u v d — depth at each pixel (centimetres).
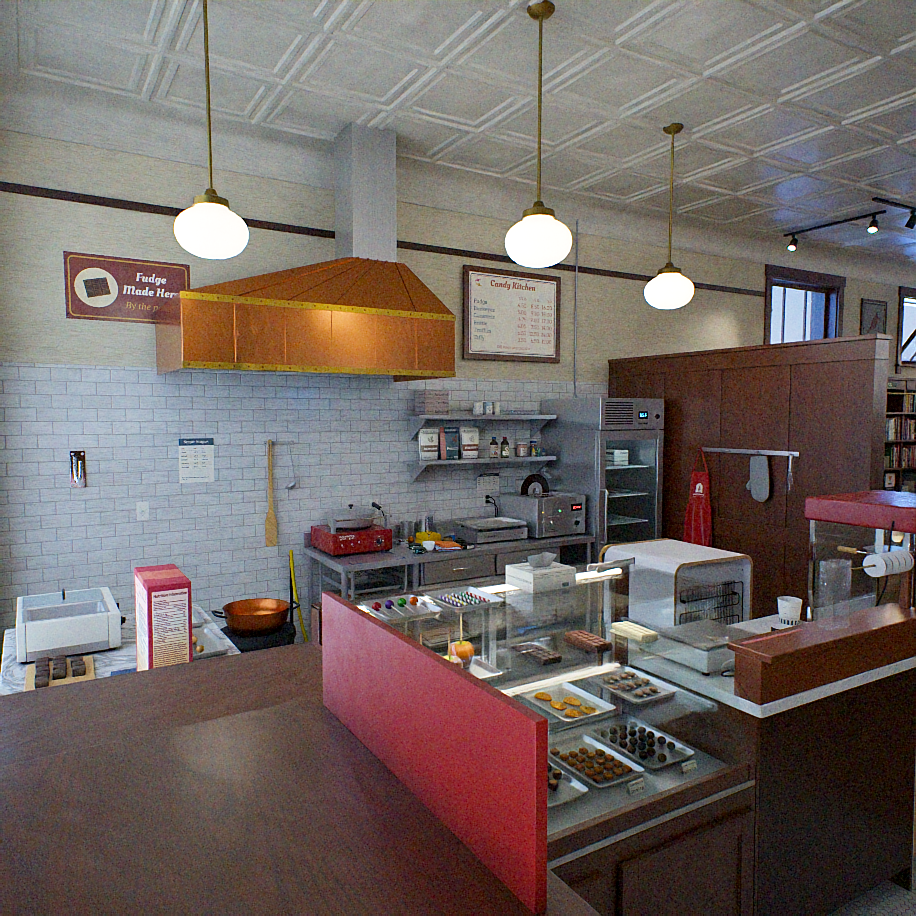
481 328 551.8
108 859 61.7
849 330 812.8
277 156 463.3
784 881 232.9
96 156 414.0
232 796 71.5
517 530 514.4
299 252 478.4
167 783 74.1
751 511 510.1
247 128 441.4
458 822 64.3
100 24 331.1
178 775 75.7
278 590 484.6
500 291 559.0
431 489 541.9
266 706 149.4
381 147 445.9
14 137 393.5
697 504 544.8
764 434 499.1
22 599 302.1
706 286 683.6
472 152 485.2
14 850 63.2
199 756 79.8
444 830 65.6
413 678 71.0
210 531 458.8
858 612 263.4
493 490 570.9
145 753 80.6
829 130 446.7
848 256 785.8
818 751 239.0
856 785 252.0
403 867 60.3
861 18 326.3
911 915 262.0
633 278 634.1
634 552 366.1
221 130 438.5
